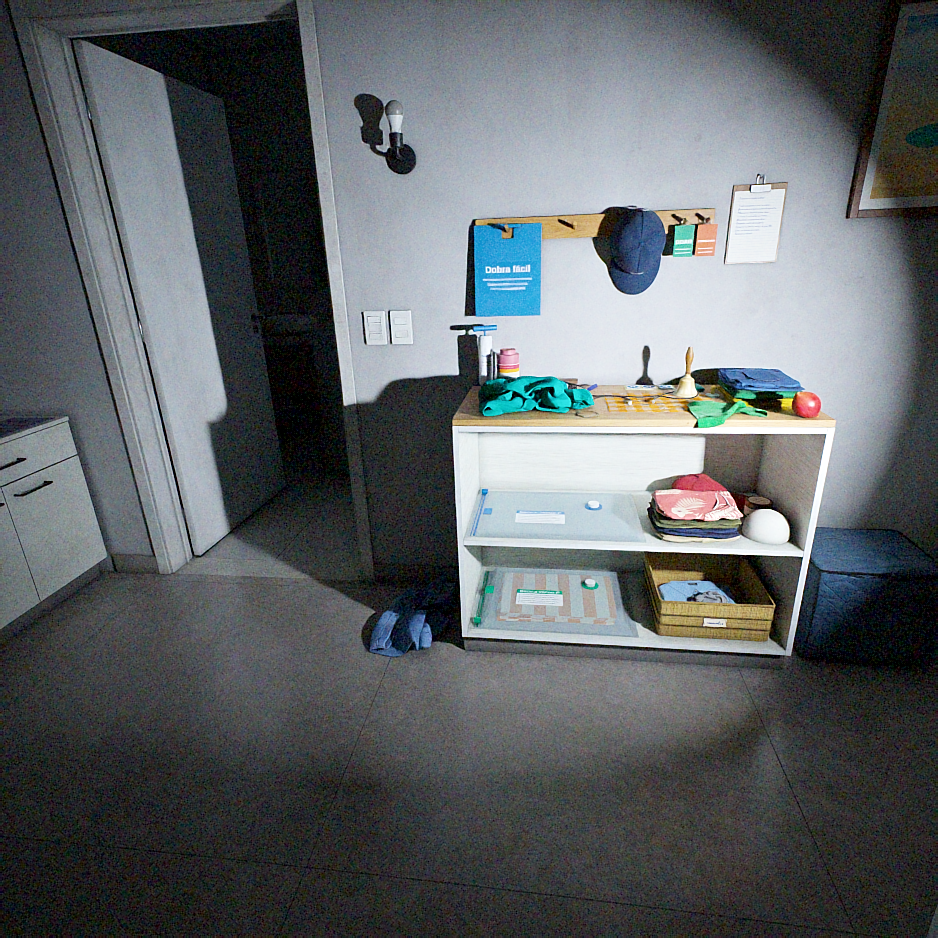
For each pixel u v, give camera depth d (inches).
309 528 123.01
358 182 79.46
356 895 52.45
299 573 105.65
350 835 57.79
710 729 68.74
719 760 64.63
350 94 75.87
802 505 70.54
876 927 48.91
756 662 77.88
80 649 87.23
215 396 115.87
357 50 74.04
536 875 53.52
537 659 81.30
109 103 88.57
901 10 65.26
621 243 73.71
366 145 77.72
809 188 72.82
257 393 131.12
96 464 101.23
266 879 54.10
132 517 104.20
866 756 64.65
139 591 101.88
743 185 73.44
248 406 127.65
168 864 55.84
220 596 99.40
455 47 72.51
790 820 57.84
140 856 56.70
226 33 153.42
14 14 77.55
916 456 82.50
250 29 151.19
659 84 71.07
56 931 50.82
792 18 67.27
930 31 65.60
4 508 86.75
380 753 67.01
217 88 169.02
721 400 73.64
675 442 85.52
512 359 79.36
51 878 55.13
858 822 57.49
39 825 60.31
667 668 78.75
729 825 57.50
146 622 93.06
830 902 50.76
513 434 88.40
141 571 107.65
